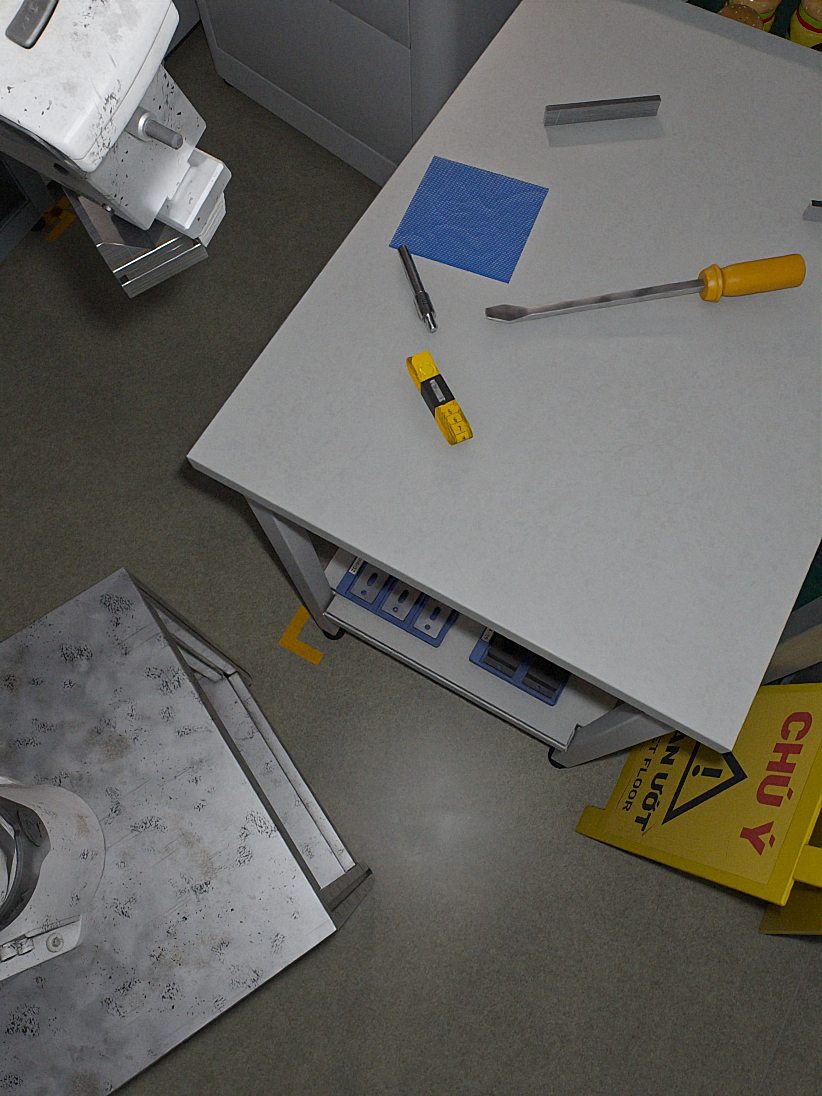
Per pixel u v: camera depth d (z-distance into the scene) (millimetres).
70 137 246
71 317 1661
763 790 915
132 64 247
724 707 626
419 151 824
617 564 668
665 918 1254
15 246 1647
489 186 805
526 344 742
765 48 865
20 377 1615
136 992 705
